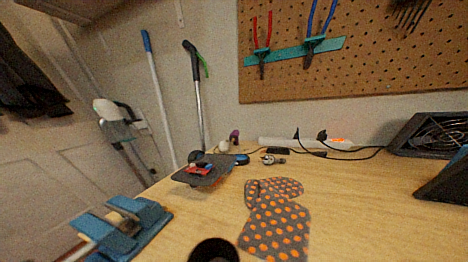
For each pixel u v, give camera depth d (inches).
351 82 14.50
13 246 24.80
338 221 7.46
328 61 14.15
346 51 13.26
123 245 5.81
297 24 13.34
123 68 25.40
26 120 23.98
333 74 14.63
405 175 11.03
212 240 5.27
